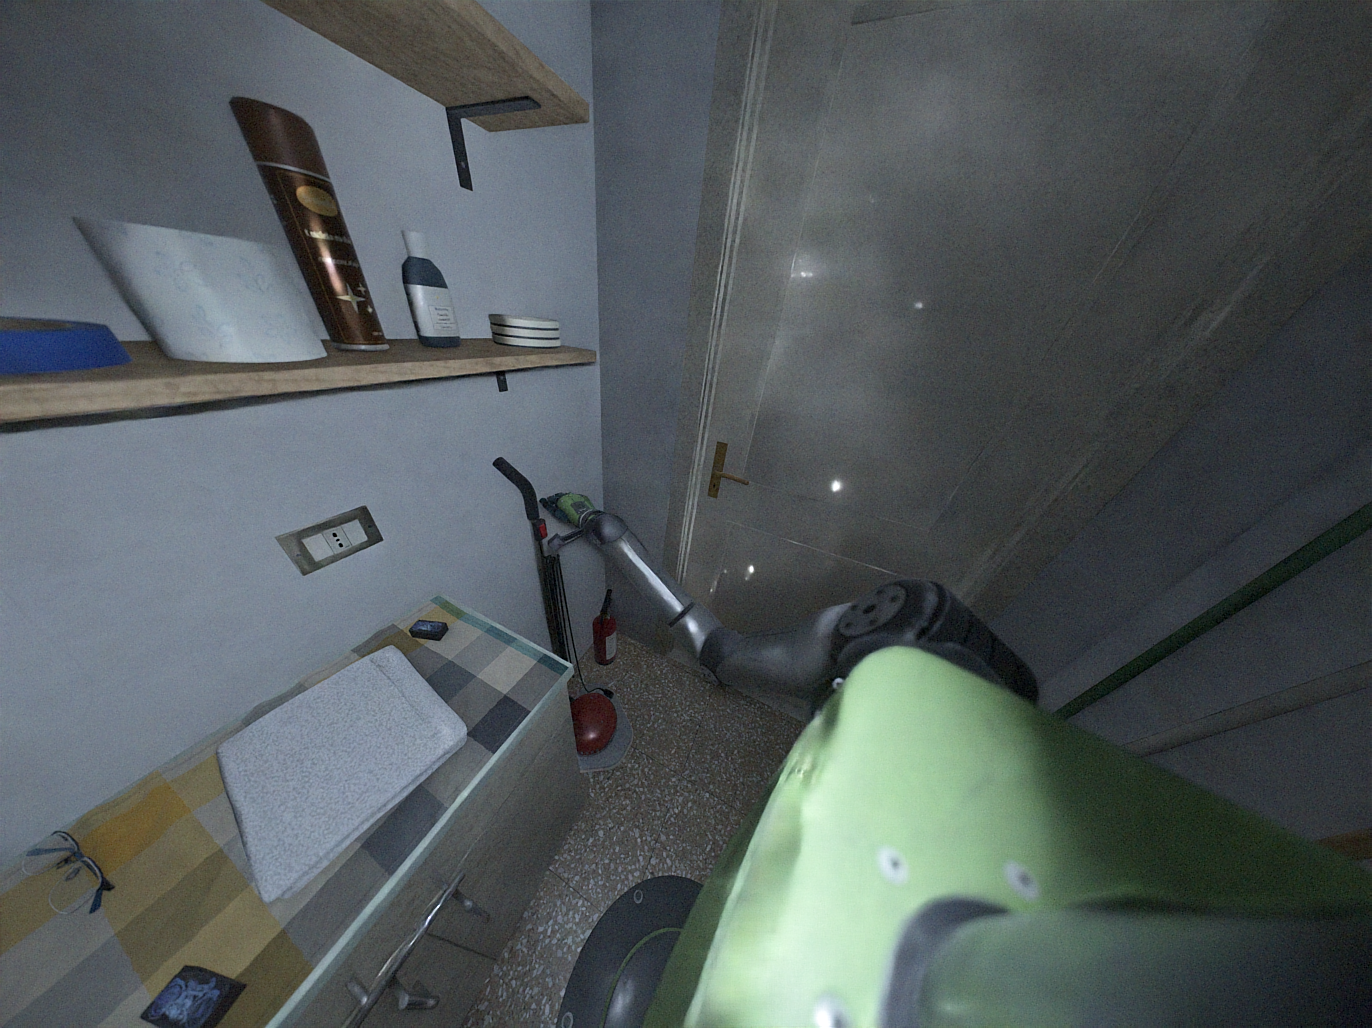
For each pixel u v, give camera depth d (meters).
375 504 0.587
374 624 0.650
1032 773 0.116
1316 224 0.447
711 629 0.572
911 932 0.081
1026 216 0.587
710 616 0.582
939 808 0.105
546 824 0.793
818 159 0.662
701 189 0.719
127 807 0.408
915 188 0.626
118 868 0.366
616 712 1.318
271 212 0.392
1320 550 0.487
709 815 1.117
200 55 0.326
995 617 0.865
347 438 0.523
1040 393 0.683
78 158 0.292
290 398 0.453
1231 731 0.550
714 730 1.350
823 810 0.103
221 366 0.287
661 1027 0.129
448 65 0.410
